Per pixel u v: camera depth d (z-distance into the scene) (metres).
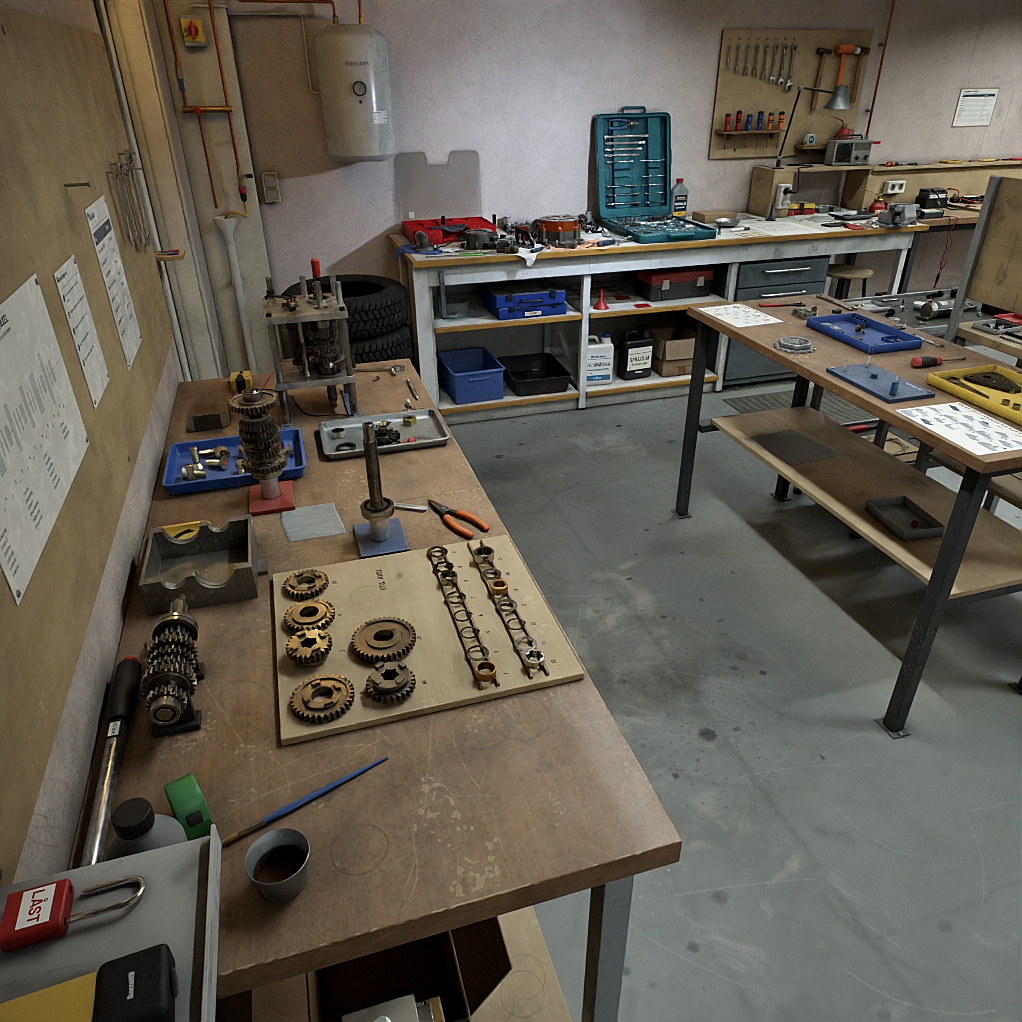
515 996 1.384
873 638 2.556
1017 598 2.743
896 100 4.720
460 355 4.373
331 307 1.845
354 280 3.841
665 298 4.250
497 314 3.939
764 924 1.701
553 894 0.847
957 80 4.776
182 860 0.670
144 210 2.062
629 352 4.321
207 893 0.628
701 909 1.733
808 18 4.324
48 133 1.183
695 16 4.142
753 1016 1.536
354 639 1.145
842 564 2.941
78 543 1.013
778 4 4.240
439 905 0.806
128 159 1.729
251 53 3.637
